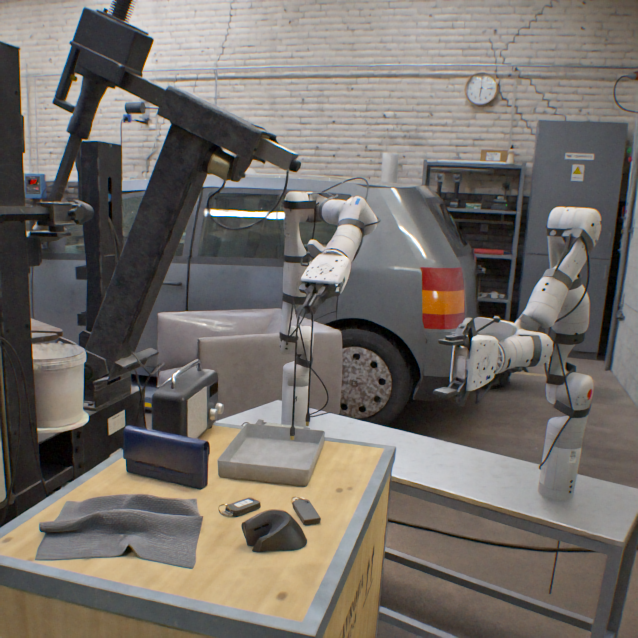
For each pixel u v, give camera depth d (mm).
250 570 1086
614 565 1519
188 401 1522
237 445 1597
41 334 2445
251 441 1659
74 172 7523
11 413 1837
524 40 5870
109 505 1268
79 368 2101
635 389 4685
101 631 1044
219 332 3414
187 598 1000
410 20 6115
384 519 1646
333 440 1695
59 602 1056
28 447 1925
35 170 7669
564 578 2403
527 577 2408
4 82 1655
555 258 1538
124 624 1026
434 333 3566
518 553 2579
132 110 6837
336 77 6443
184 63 6853
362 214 1743
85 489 1362
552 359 1648
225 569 1086
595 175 5682
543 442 3842
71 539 1157
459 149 6264
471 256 4038
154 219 2110
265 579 1061
